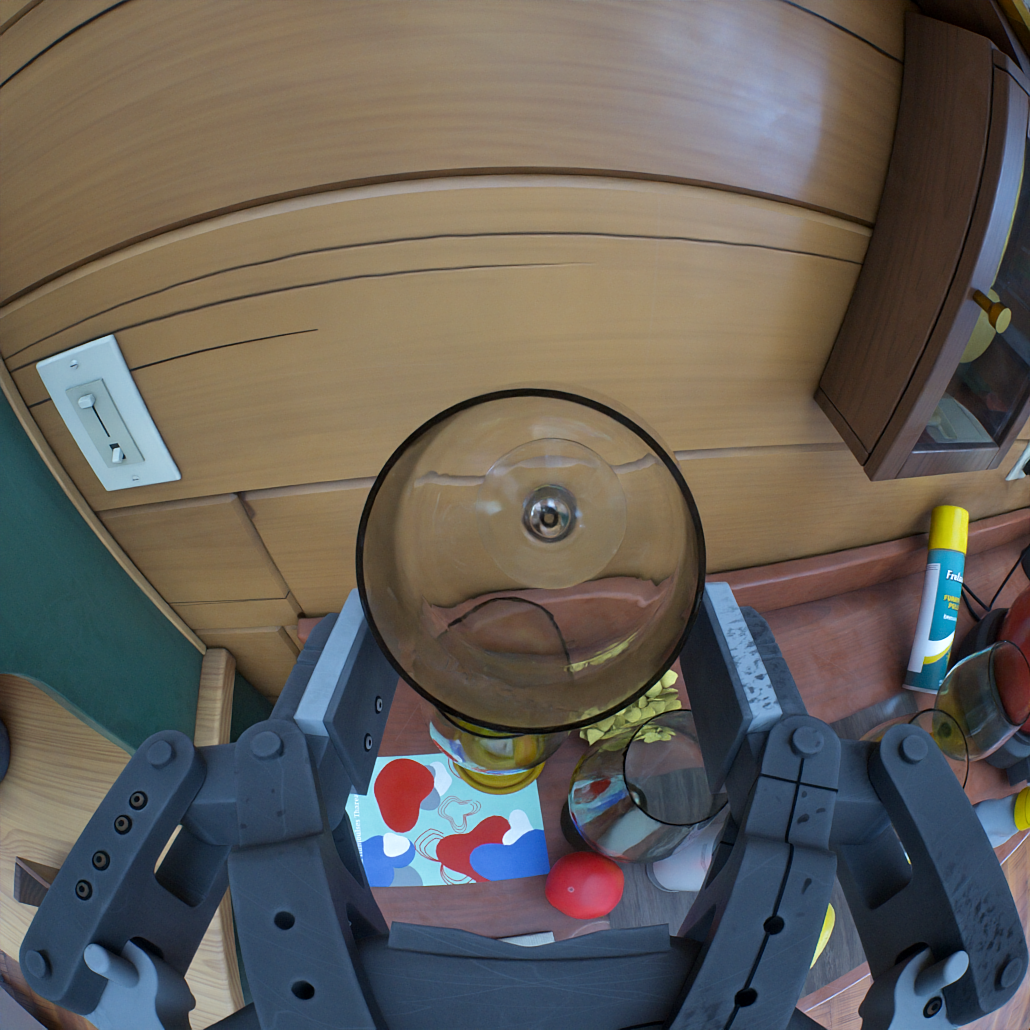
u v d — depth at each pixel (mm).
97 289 191
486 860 377
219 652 477
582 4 129
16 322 183
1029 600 333
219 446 290
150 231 179
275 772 62
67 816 328
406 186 195
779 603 516
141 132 138
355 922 52
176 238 187
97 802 349
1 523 202
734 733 69
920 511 468
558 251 227
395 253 218
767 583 472
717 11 125
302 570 398
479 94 163
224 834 65
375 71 148
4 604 197
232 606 430
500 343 266
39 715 396
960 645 474
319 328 243
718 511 407
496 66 153
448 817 403
